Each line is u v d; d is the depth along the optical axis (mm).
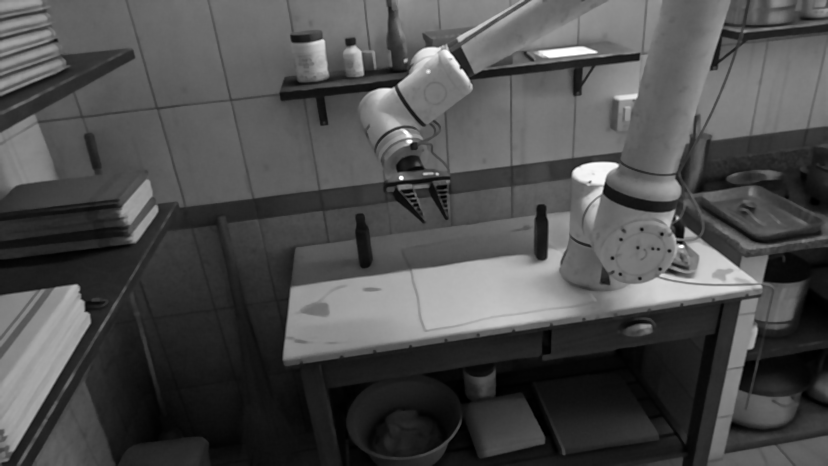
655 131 1149
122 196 1270
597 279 1479
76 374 908
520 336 1459
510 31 1199
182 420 2108
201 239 1806
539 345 1480
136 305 1759
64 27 1494
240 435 2176
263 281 1901
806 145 1953
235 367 2036
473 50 1216
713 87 1814
